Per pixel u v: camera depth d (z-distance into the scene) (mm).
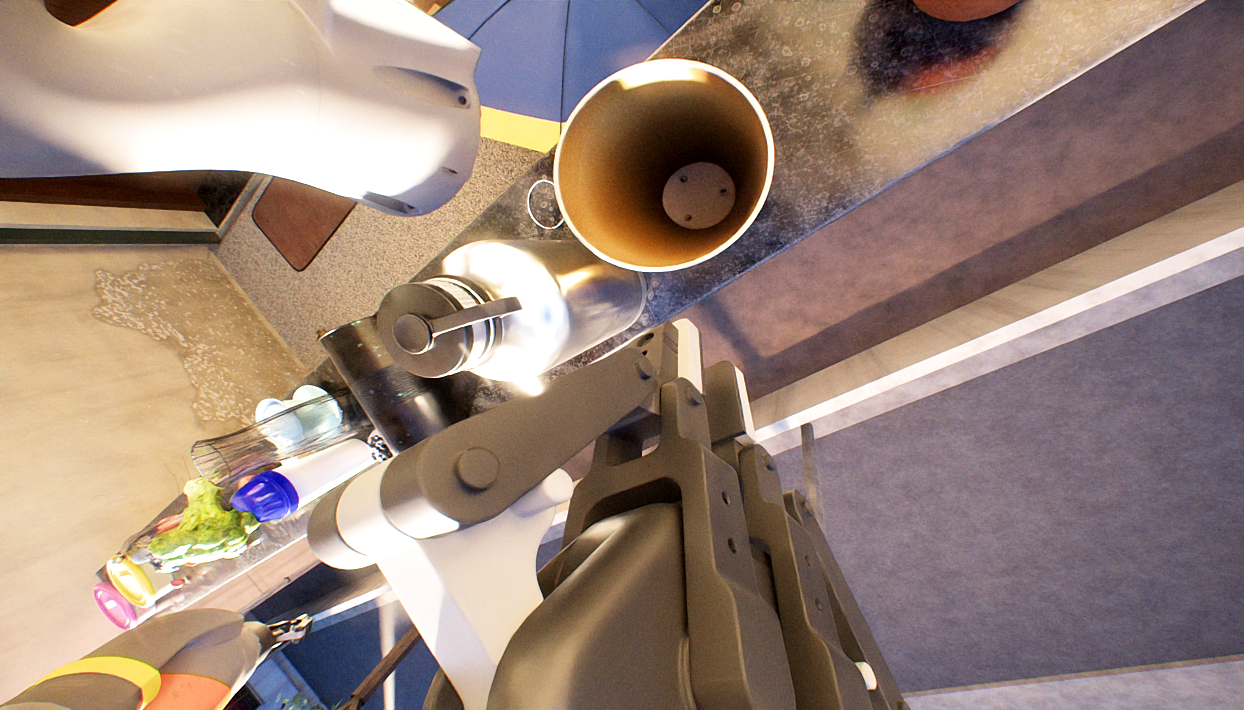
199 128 303
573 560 66
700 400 99
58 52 240
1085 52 311
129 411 1544
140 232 1812
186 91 288
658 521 69
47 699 366
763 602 63
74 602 1221
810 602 77
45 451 1347
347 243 1797
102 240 1700
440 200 512
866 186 378
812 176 389
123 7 297
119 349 1627
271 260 1981
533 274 291
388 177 450
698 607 58
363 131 396
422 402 532
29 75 230
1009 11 319
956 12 311
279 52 325
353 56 371
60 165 266
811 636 71
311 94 348
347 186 455
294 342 2080
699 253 334
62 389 1454
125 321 1691
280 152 363
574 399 66
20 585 1174
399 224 1681
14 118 232
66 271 1650
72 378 1488
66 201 1641
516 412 55
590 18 792
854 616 101
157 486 1482
